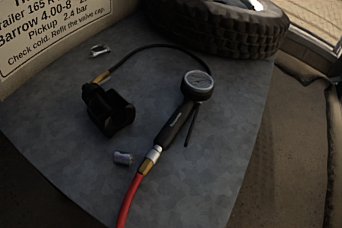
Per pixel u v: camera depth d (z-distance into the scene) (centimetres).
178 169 38.6
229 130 46.3
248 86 57.9
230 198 36.0
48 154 36.1
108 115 43.7
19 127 38.6
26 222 75.4
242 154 42.6
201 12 52.8
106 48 58.3
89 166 36.2
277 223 92.9
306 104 160.5
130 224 30.8
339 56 179.6
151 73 55.3
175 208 33.7
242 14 53.2
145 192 34.8
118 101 43.5
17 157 95.5
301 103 160.0
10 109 41.1
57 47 52.9
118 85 50.8
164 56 61.3
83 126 41.6
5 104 41.8
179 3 54.3
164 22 61.8
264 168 114.4
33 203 82.4
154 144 39.1
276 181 109.5
